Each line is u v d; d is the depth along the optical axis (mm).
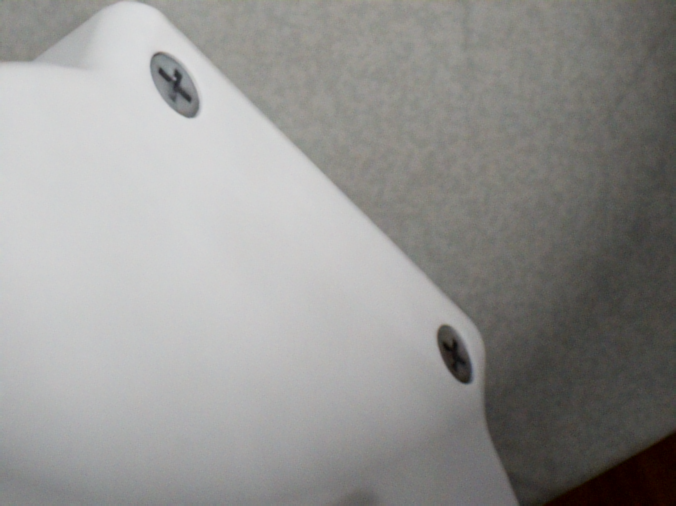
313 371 85
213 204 87
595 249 185
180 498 69
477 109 180
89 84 84
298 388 83
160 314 77
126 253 77
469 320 106
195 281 81
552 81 179
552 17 177
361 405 87
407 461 87
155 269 79
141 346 74
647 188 183
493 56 178
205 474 72
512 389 191
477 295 187
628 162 182
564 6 176
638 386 191
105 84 85
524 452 194
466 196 183
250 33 178
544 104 180
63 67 84
